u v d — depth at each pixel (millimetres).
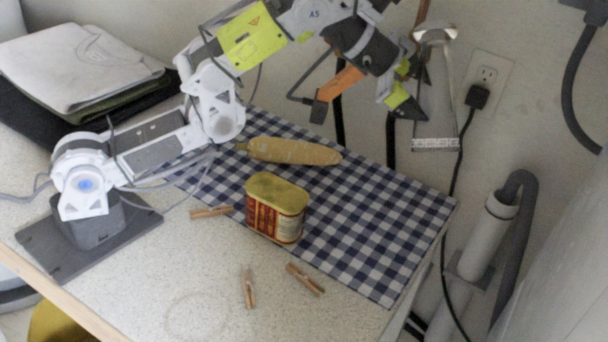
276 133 1025
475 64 851
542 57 790
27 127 928
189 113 689
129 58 1067
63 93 920
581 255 460
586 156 832
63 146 677
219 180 898
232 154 958
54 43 1072
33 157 894
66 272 706
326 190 908
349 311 718
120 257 747
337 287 747
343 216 861
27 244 736
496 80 845
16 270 733
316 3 617
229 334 670
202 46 672
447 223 877
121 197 795
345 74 739
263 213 774
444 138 731
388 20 903
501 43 814
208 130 685
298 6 613
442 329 1137
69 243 746
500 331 792
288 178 922
